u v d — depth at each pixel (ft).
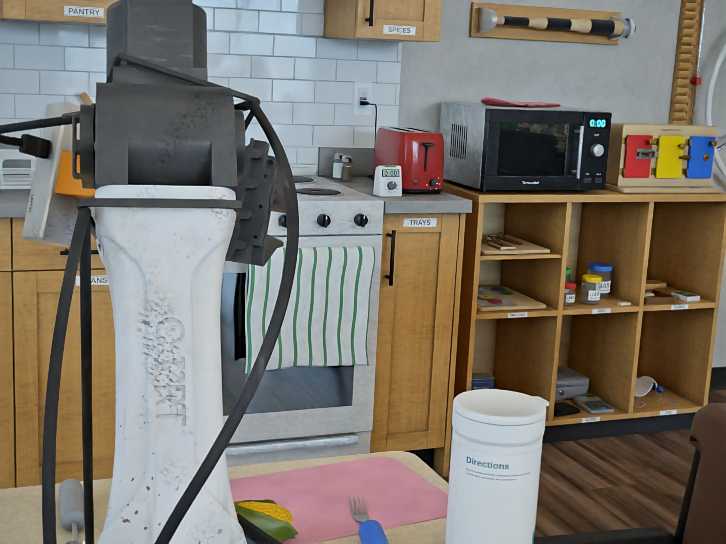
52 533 1.422
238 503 4.180
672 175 12.561
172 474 1.514
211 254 1.637
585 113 11.775
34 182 2.266
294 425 10.471
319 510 4.628
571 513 10.653
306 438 10.541
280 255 9.818
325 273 10.014
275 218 9.992
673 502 11.046
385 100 12.328
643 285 12.479
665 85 13.715
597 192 12.206
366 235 10.359
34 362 9.606
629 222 12.646
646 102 13.663
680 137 12.492
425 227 10.753
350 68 12.097
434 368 11.118
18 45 10.776
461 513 4.045
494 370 13.562
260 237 2.267
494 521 3.989
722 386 15.051
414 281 10.859
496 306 11.961
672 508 10.894
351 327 10.242
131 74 1.872
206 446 1.543
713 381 14.979
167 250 1.617
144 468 1.514
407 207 10.491
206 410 1.559
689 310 13.368
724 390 15.009
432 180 10.977
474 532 4.018
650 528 5.416
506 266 13.197
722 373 15.009
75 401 9.840
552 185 11.807
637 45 13.444
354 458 5.254
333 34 11.611
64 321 1.520
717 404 5.297
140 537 1.477
